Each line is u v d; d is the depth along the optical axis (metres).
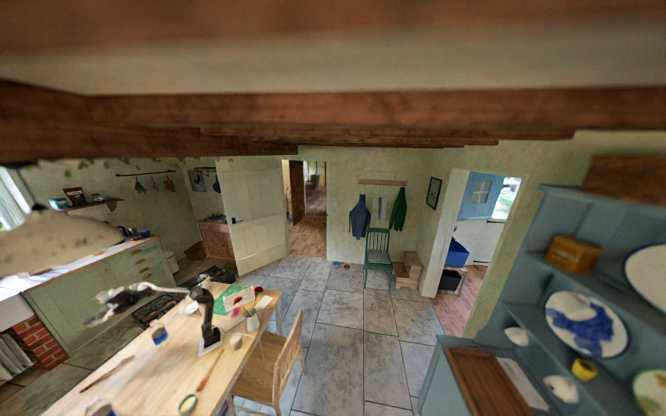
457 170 1.880
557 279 0.821
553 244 0.732
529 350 0.927
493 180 2.591
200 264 3.031
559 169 0.859
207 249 3.076
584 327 0.696
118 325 1.958
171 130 0.895
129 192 2.382
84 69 0.406
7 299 1.308
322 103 0.507
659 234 0.552
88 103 0.614
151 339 1.160
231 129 1.025
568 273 0.670
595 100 0.420
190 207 3.256
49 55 0.170
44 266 0.551
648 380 0.536
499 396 0.817
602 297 0.557
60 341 1.577
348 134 0.942
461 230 3.047
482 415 0.755
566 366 0.646
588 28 0.235
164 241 2.855
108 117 0.621
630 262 0.581
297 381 1.525
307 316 2.130
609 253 0.658
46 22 0.124
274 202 2.861
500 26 0.115
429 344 1.855
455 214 2.026
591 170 0.545
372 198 2.730
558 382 0.656
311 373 1.583
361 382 1.531
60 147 0.570
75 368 1.570
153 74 0.423
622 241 0.627
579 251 0.650
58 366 1.581
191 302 1.447
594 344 0.657
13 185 1.595
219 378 0.972
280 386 1.169
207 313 1.067
